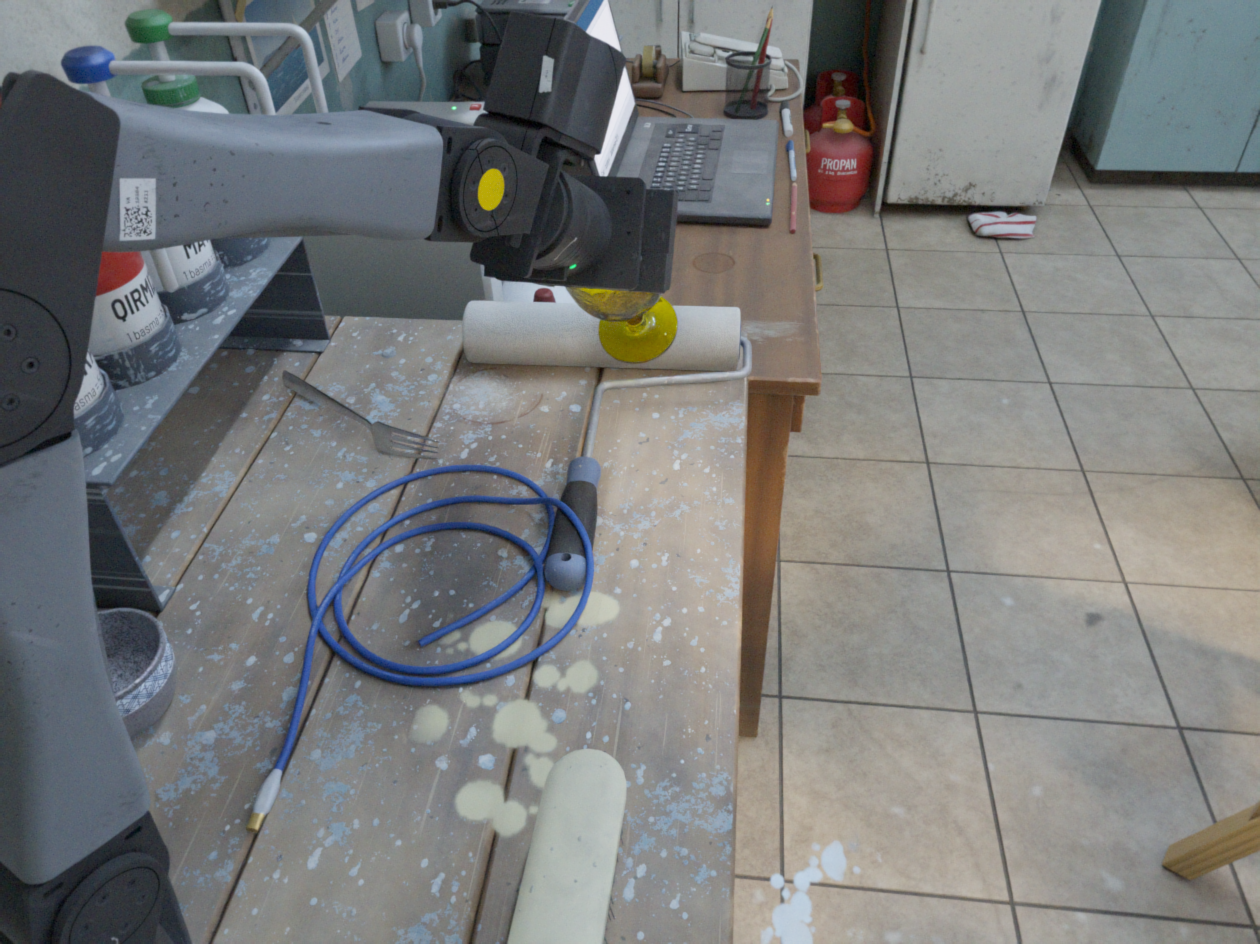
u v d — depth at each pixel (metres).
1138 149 3.069
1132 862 1.457
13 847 0.397
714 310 0.908
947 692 1.699
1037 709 1.667
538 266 0.593
